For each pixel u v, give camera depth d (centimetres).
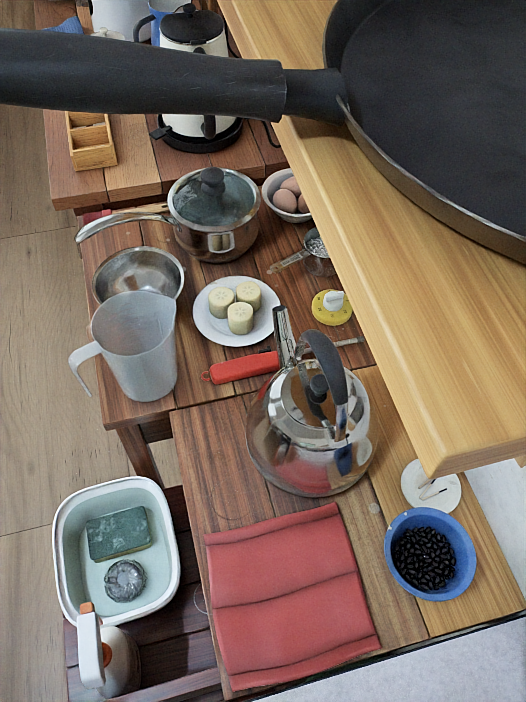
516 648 69.6
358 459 74.6
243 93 23.2
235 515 78.6
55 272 217.2
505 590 73.8
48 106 22.0
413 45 29.4
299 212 110.8
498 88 27.4
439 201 21.0
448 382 18.8
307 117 24.9
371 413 75.3
